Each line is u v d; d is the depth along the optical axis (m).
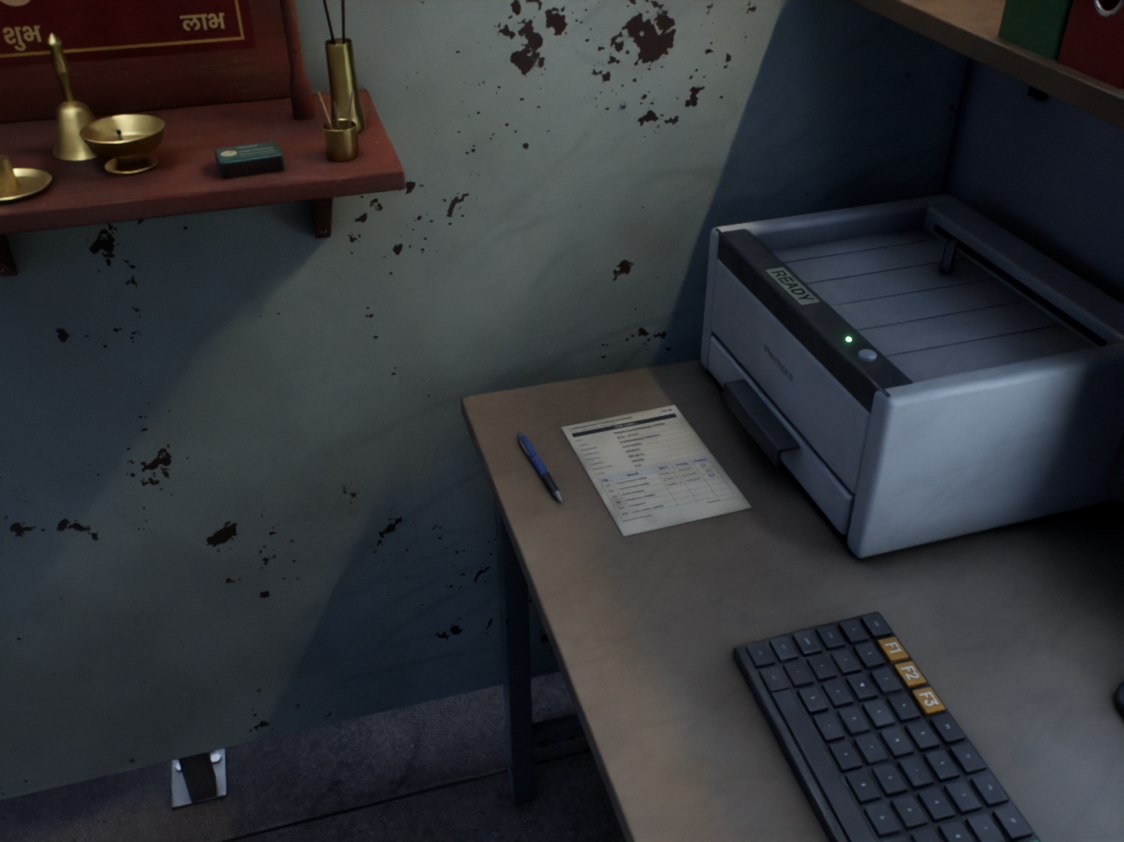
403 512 1.529
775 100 1.339
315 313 1.322
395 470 1.485
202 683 1.598
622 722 0.929
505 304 1.390
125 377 1.299
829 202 1.444
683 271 1.439
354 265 1.302
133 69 1.104
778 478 1.209
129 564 1.447
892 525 1.069
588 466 1.227
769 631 1.015
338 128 0.993
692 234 1.411
